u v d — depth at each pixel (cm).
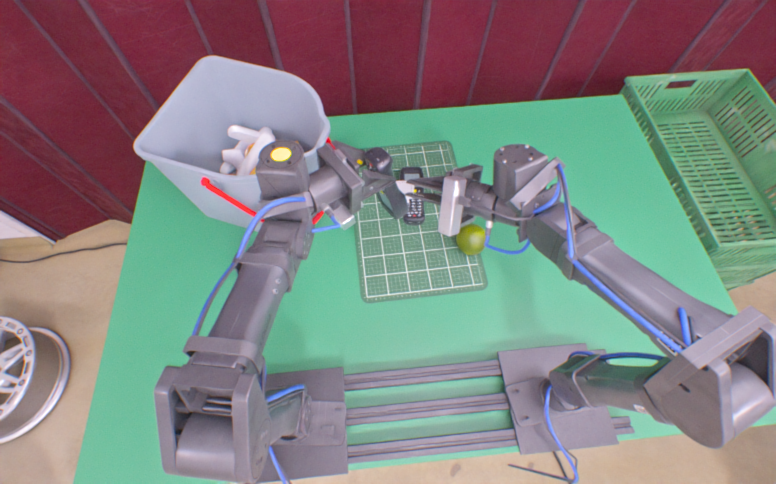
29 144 144.6
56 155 146.1
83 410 160.3
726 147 130.1
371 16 111.6
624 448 152.6
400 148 107.9
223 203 86.0
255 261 46.9
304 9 106.2
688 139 131.8
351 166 59.9
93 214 192.6
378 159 64.6
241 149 102.9
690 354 35.4
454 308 87.2
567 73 133.3
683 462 150.3
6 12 103.4
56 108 128.7
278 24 106.3
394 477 148.7
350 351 83.0
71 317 178.3
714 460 150.5
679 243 94.2
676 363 37.0
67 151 142.6
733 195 130.1
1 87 116.7
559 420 73.3
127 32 105.7
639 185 102.0
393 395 78.9
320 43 117.1
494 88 139.4
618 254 46.3
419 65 120.3
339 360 82.2
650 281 42.9
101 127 141.1
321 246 94.5
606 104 115.4
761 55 133.9
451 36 117.0
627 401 50.9
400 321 85.9
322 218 98.1
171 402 34.7
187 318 86.5
